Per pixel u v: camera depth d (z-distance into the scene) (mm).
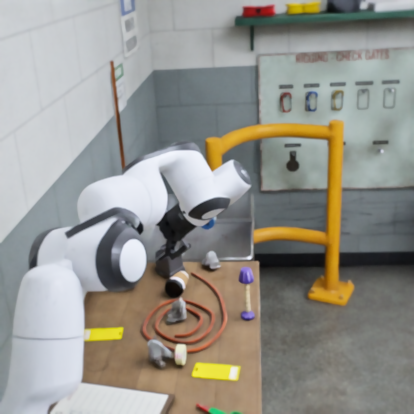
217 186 1343
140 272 1007
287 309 3576
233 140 3267
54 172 1834
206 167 1361
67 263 991
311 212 3905
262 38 3527
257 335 1817
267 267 4074
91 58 2278
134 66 3084
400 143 3664
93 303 2049
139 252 1000
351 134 3669
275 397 2870
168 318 1902
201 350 1764
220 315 1931
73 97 2043
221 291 2071
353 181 3779
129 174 1166
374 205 3850
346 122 3645
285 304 3628
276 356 3163
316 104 3576
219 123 3739
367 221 3895
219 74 3627
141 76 3266
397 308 3513
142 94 3281
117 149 2668
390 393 2846
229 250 2692
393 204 3836
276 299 3687
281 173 3801
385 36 3464
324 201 3869
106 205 1050
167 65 3634
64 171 1938
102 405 1551
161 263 2186
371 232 3921
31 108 1659
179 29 3551
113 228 1004
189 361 1719
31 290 936
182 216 1472
